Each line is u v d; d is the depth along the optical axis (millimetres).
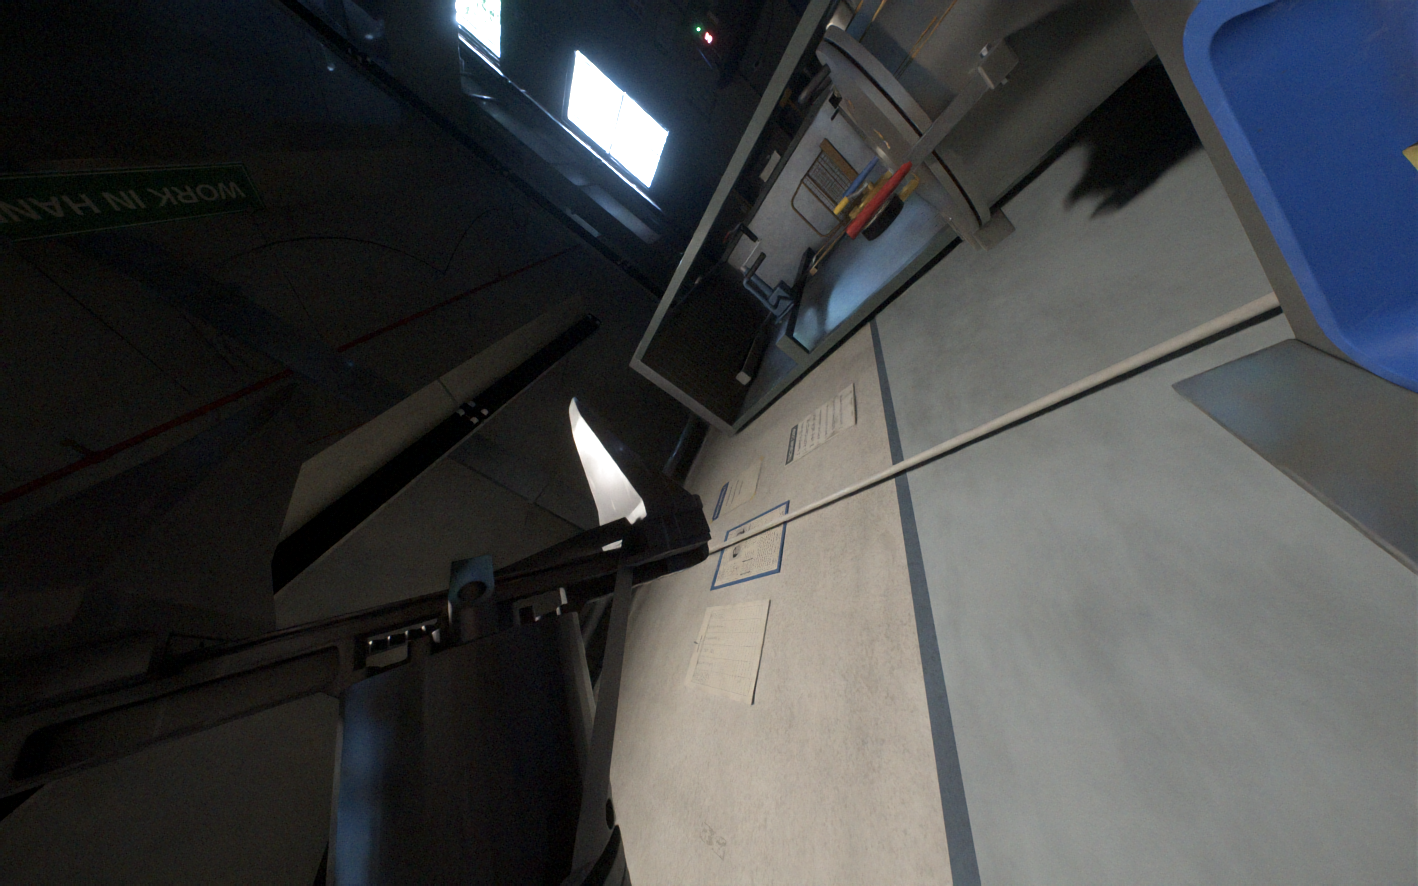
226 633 74
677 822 569
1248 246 350
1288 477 231
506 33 3992
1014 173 434
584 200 3366
